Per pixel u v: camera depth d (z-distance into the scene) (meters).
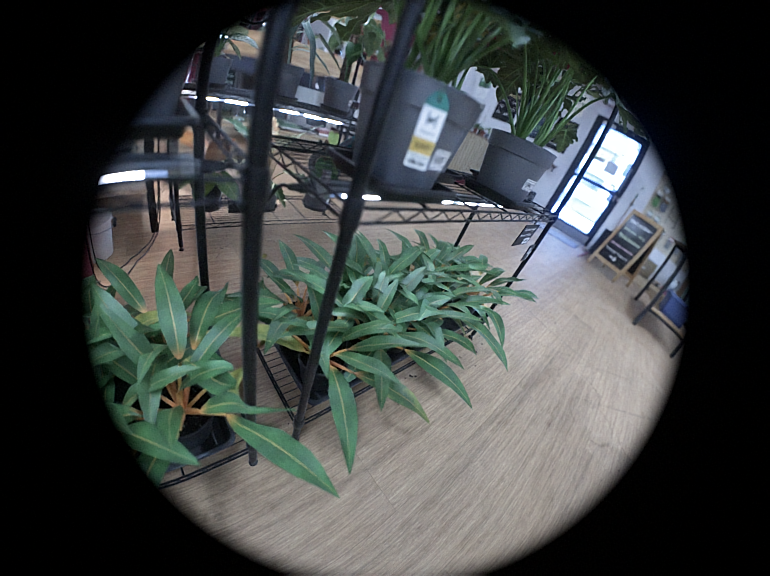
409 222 0.384
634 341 1.935
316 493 0.593
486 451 0.822
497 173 0.606
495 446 0.846
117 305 0.397
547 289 2.134
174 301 0.460
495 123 5.156
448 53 0.308
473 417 0.917
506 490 0.730
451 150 0.362
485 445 0.839
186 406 0.449
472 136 4.349
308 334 0.541
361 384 0.886
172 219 1.250
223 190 1.141
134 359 0.366
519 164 0.572
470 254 2.172
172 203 0.182
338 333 0.619
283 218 1.637
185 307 0.501
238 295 0.532
